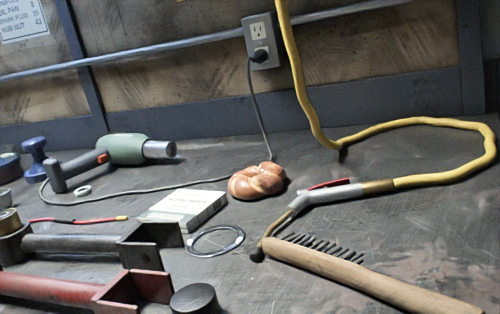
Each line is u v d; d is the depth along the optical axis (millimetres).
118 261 694
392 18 944
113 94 1306
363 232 618
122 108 1312
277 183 783
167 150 1073
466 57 906
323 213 691
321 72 1044
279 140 1072
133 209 873
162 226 684
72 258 738
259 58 1002
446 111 963
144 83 1249
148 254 632
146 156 1095
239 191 785
